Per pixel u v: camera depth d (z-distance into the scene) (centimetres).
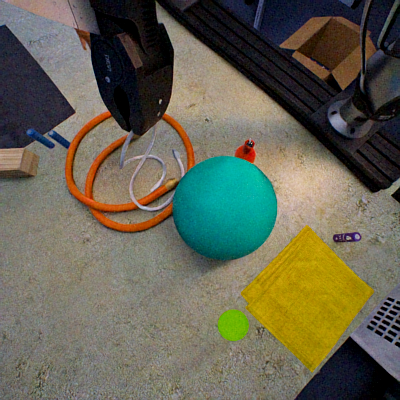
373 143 41.5
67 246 41.3
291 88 45.5
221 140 46.7
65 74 53.6
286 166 44.7
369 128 40.4
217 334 36.5
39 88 52.5
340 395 93.3
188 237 28.2
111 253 40.8
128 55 17.2
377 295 37.5
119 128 48.3
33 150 47.6
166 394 34.2
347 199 42.5
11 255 41.1
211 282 39.1
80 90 52.0
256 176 27.0
